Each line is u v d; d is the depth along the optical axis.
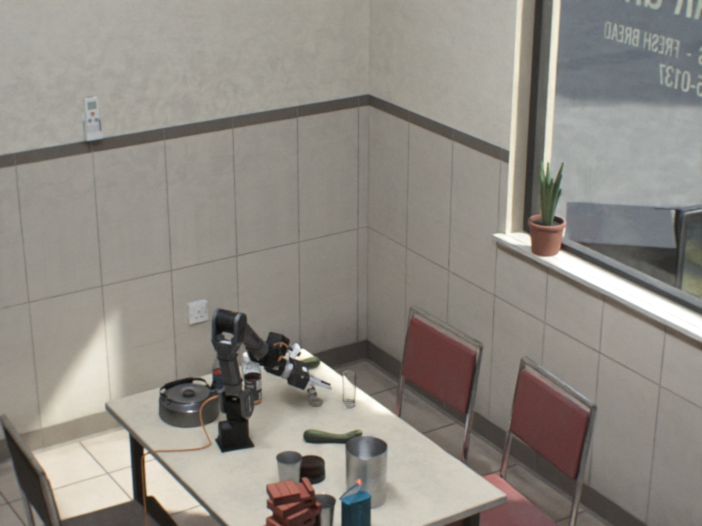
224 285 5.694
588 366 4.909
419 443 4.039
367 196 5.952
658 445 4.676
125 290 5.443
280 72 5.508
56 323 5.322
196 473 3.875
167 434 4.082
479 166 5.219
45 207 5.138
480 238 5.309
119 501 5.129
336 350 6.139
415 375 4.651
